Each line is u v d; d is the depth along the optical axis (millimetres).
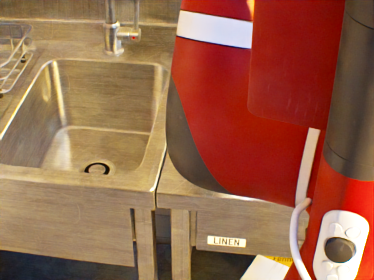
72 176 1212
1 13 1620
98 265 1963
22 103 1417
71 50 1595
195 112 727
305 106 640
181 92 739
